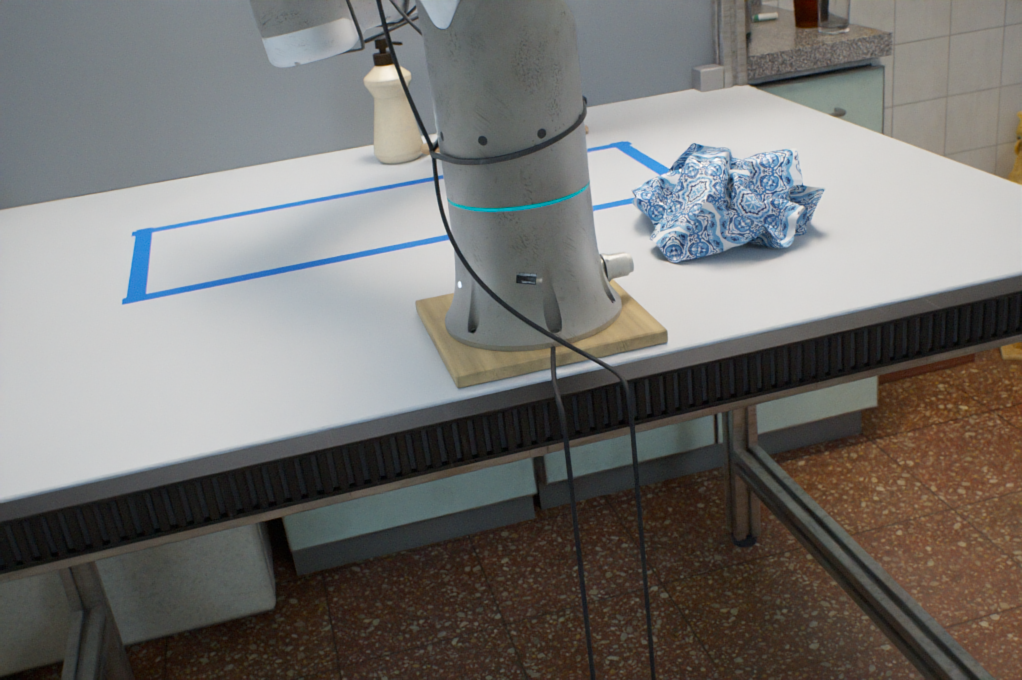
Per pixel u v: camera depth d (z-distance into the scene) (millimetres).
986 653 1840
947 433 2480
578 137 921
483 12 846
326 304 1136
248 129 1689
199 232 1420
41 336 1146
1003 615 1919
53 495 844
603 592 2102
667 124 1653
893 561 2088
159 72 1625
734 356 930
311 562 2259
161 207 1551
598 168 1480
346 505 2151
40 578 1946
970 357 2761
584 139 935
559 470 2273
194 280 1251
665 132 1612
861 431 2529
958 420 2525
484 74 867
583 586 931
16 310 1227
